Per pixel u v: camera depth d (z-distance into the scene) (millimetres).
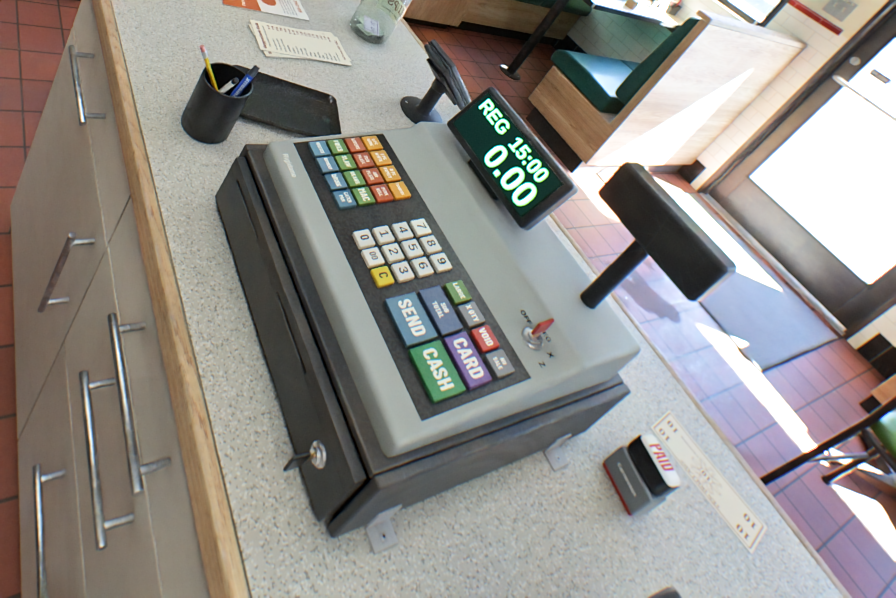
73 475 935
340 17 1518
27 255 1376
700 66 3096
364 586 579
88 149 1128
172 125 956
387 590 584
